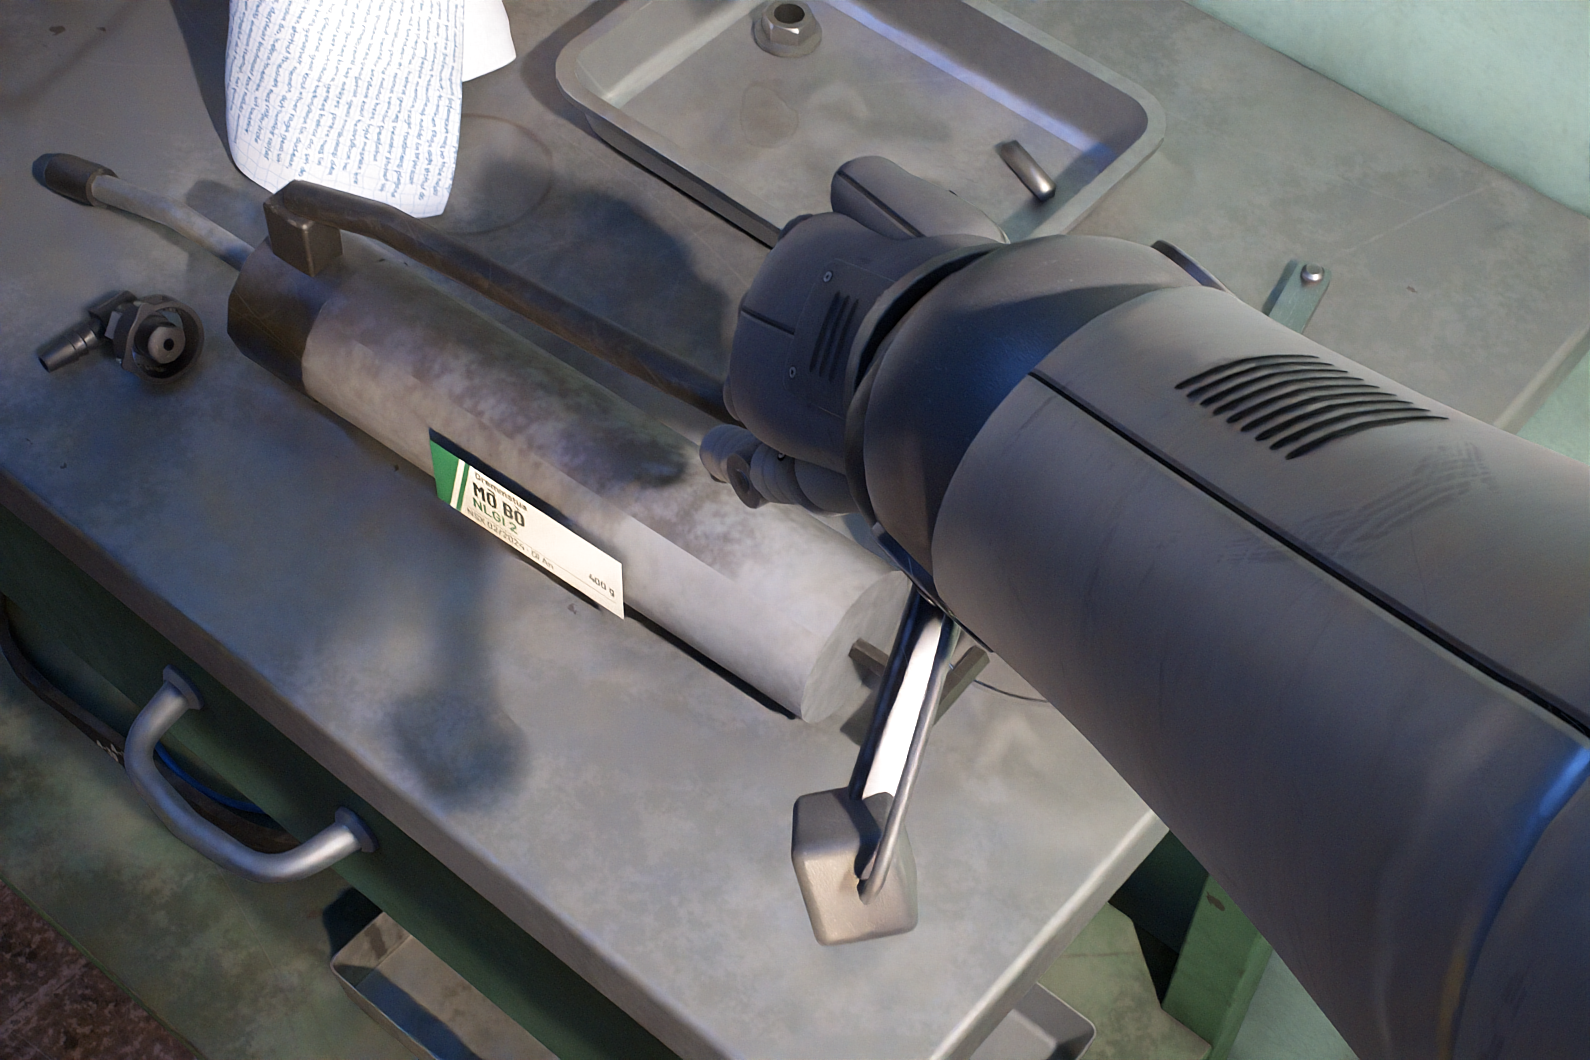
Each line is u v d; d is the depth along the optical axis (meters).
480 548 0.784
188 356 0.822
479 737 0.739
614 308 0.853
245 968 1.381
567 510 0.741
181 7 0.943
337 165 0.879
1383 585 0.243
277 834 1.409
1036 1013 1.369
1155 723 0.284
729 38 0.942
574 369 0.774
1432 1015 0.202
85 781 1.454
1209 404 0.314
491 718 0.744
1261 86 0.940
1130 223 0.890
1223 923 1.281
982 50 0.925
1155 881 1.438
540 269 0.863
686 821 0.724
